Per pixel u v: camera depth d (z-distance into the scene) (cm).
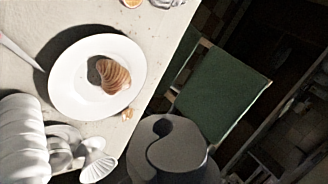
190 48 100.1
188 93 100.8
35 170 24.5
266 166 182.2
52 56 34.5
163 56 52.7
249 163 207.4
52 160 46.0
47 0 29.0
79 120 48.1
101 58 40.3
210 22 170.9
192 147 12.8
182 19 48.6
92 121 51.2
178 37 51.7
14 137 26.7
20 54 30.3
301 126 196.9
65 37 33.9
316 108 188.7
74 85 40.2
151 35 45.7
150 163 11.3
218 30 185.9
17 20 28.2
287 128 206.2
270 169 181.0
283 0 162.8
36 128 30.7
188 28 90.0
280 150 209.5
